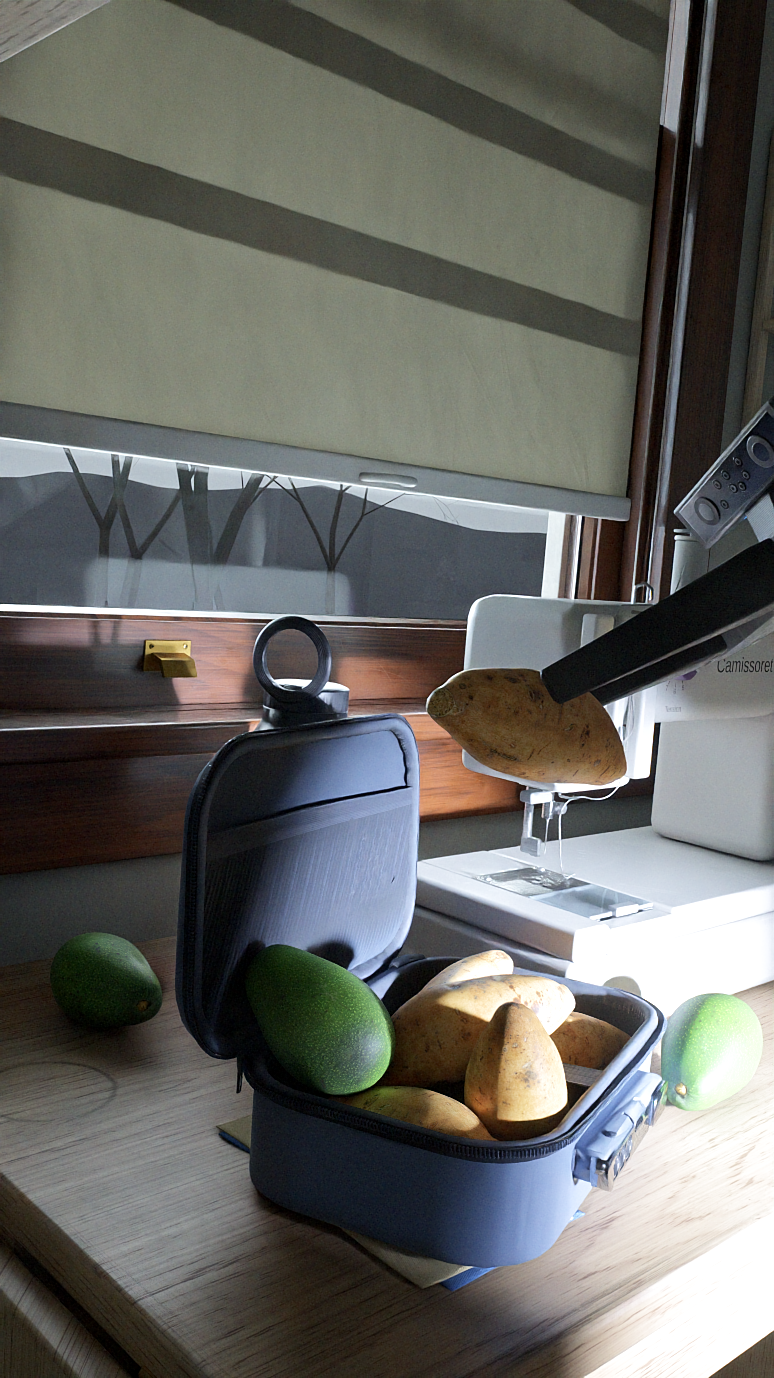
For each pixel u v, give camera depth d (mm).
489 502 1201
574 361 1271
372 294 1075
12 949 905
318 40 1004
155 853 959
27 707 922
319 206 1026
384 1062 576
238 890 606
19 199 849
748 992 930
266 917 633
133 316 920
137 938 979
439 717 543
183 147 932
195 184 942
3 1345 525
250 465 1000
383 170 1068
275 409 1020
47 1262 544
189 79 928
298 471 1034
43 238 865
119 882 961
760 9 1364
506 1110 551
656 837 1063
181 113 927
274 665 1077
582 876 904
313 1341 477
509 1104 549
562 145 1219
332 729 684
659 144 1350
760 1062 794
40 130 853
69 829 905
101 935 771
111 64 884
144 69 902
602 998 741
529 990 614
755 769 986
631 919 814
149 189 916
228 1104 674
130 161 903
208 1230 548
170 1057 730
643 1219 587
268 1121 566
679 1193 615
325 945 695
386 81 1058
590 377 1291
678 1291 544
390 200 1077
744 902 896
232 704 1040
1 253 845
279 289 1007
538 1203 530
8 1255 556
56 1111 650
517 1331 493
